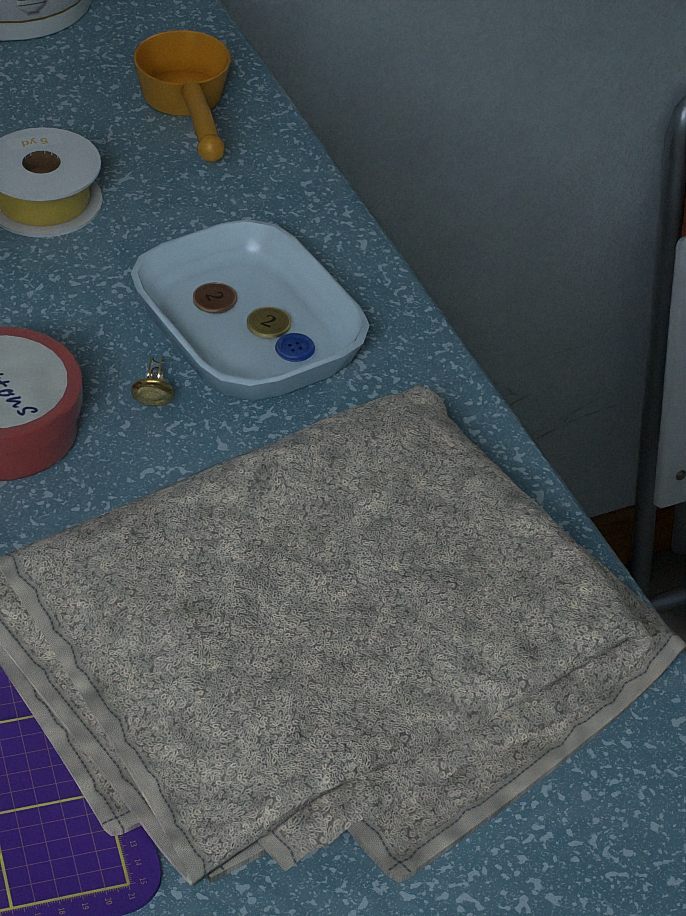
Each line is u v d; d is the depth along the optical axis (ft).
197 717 3.166
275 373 3.830
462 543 3.420
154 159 4.280
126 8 4.663
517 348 6.711
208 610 3.292
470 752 3.182
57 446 3.625
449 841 3.120
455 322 6.516
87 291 3.981
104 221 4.131
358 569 3.369
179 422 3.742
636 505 7.063
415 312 3.983
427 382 3.846
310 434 3.552
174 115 4.389
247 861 3.087
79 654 3.264
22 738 3.221
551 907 3.063
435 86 5.864
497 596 3.341
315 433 3.553
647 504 7.038
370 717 3.162
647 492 7.009
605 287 6.692
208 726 3.154
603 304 6.741
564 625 3.297
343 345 3.879
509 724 3.226
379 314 3.974
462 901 3.064
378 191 6.033
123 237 4.099
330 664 3.227
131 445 3.695
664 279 6.538
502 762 3.222
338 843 3.125
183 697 3.189
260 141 4.340
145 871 3.063
